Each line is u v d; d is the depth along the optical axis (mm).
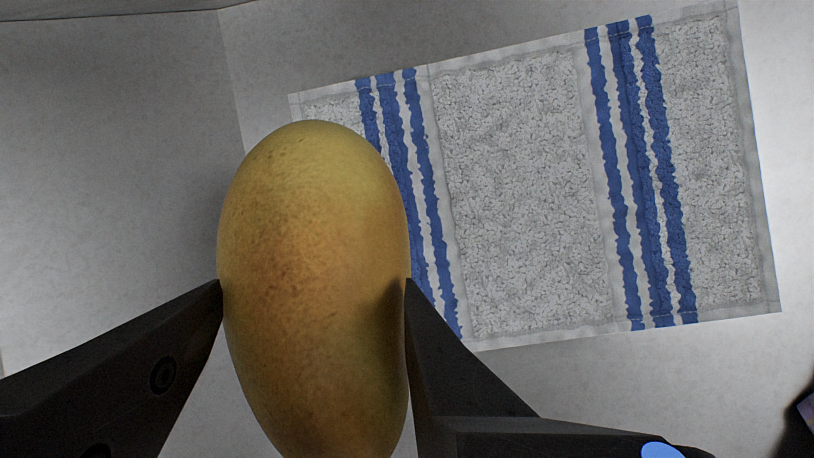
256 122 284
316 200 120
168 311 105
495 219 266
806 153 249
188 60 279
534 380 274
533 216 264
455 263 271
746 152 249
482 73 262
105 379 86
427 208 271
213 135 282
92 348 90
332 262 116
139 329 97
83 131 266
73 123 265
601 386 269
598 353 268
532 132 261
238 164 285
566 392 272
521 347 273
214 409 282
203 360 116
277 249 116
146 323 100
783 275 254
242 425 286
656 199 255
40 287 262
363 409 100
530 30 262
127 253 271
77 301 266
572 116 258
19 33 260
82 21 267
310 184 122
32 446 73
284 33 279
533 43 258
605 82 255
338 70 276
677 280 257
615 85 254
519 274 267
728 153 250
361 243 120
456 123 266
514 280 267
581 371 270
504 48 260
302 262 115
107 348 90
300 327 110
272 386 108
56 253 263
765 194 253
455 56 268
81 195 266
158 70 275
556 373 272
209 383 281
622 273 260
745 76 247
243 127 285
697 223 254
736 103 248
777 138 250
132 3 261
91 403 84
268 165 129
